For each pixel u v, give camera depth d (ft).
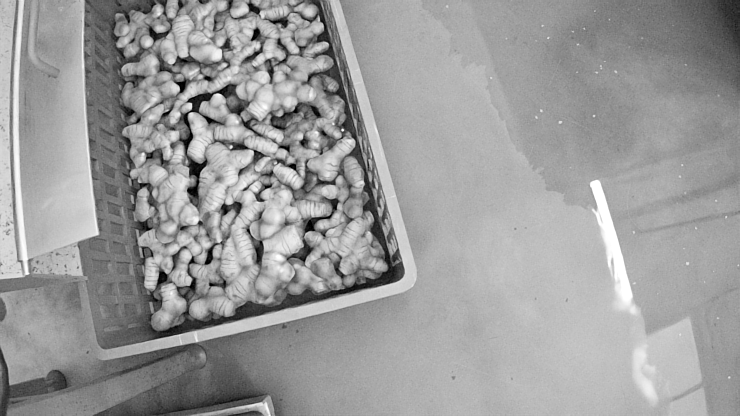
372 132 1.705
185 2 2.338
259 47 2.284
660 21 2.992
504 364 2.582
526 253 2.697
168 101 2.277
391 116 2.853
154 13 2.343
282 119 2.357
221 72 2.233
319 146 2.256
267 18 2.299
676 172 2.780
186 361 2.341
